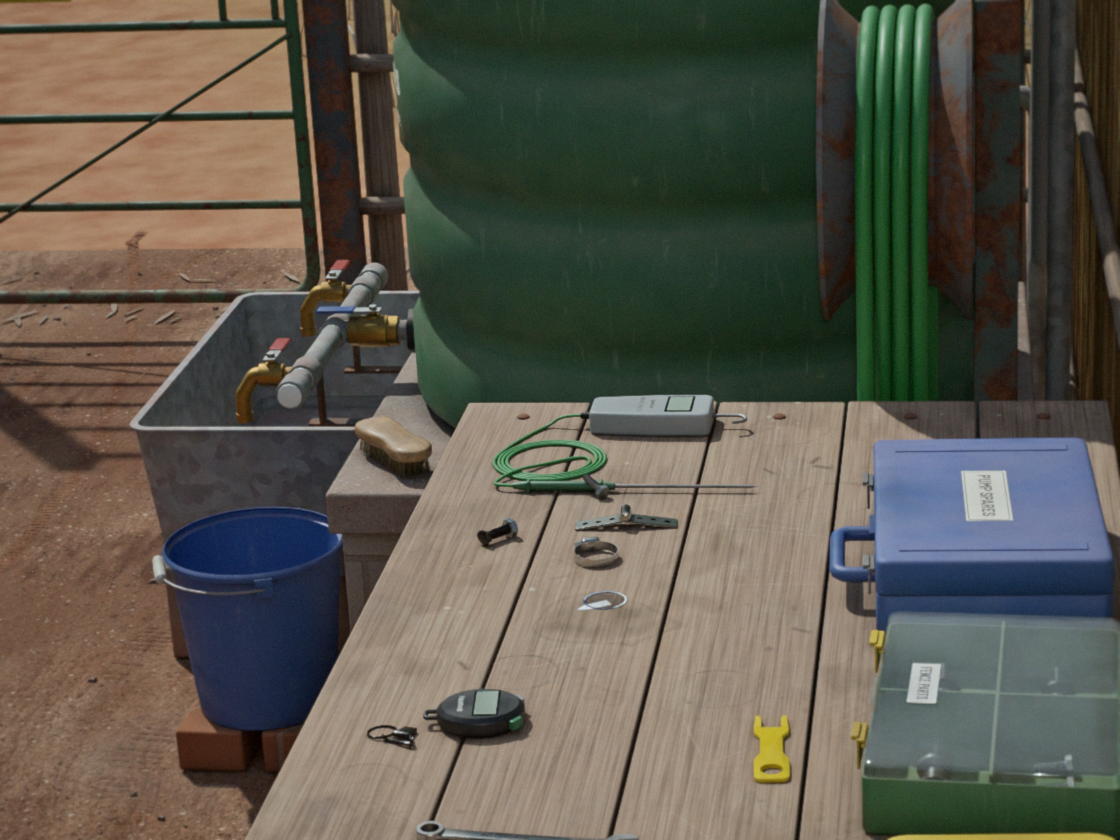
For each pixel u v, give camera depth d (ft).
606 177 10.992
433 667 7.430
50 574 15.071
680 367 11.251
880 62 9.291
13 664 13.938
